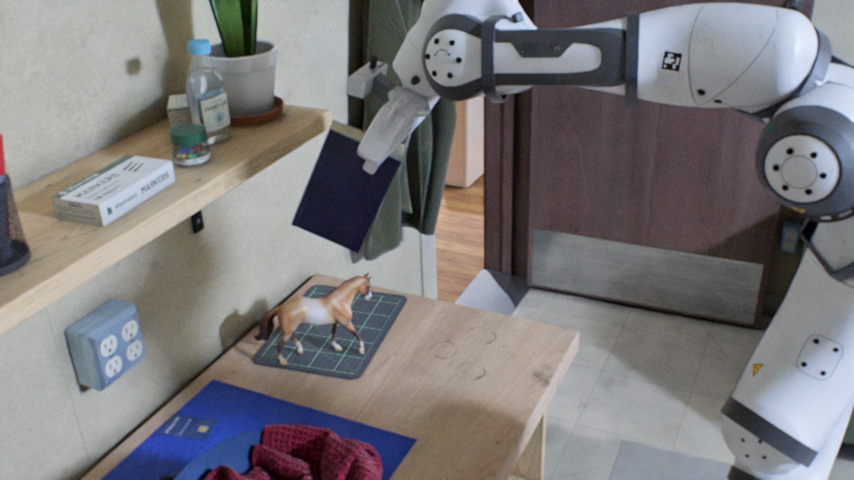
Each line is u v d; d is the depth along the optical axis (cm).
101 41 125.2
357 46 192.8
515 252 351.4
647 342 311.6
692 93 89.7
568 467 255.3
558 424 272.9
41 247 100.1
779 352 94.6
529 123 323.5
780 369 94.0
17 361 121.4
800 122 79.7
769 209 293.4
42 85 117.1
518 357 159.4
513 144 328.9
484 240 356.9
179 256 149.7
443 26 97.5
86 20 122.0
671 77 89.4
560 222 328.3
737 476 106.9
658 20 89.6
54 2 116.4
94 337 127.1
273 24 162.7
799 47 83.3
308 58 175.7
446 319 171.8
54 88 119.0
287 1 165.5
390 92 116.1
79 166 122.5
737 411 94.8
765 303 323.5
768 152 82.0
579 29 90.7
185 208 112.1
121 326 131.7
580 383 291.4
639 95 92.5
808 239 93.5
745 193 294.4
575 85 92.1
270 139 129.6
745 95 87.0
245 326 171.9
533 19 305.1
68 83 121.1
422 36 109.2
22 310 90.8
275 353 162.6
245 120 134.0
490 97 100.3
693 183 300.3
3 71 111.1
